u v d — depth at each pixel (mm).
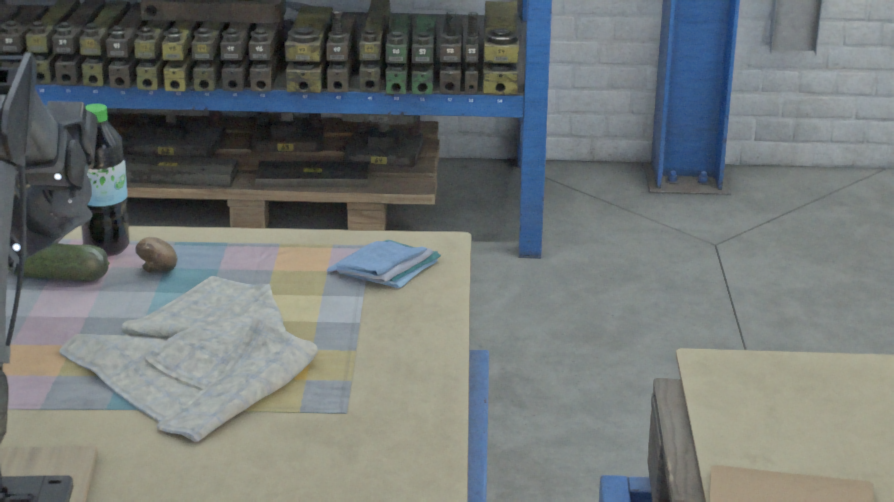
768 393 2198
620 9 4579
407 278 2044
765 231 4331
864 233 4327
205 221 4343
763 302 3940
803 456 2052
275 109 4006
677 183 4617
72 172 1792
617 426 3397
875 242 4274
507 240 4256
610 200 4512
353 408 1758
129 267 2075
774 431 2107
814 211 4459
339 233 2182
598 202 4498
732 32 4381
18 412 1742
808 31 4550
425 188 4220
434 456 1671
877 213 4452
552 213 4423
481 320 3834
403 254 2073
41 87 4002
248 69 4044
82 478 1602
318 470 1644
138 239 2157
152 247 2034
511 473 3226
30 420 1727
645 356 3681
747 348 3722
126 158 4293
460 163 4753
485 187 4587
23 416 1735
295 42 3918
